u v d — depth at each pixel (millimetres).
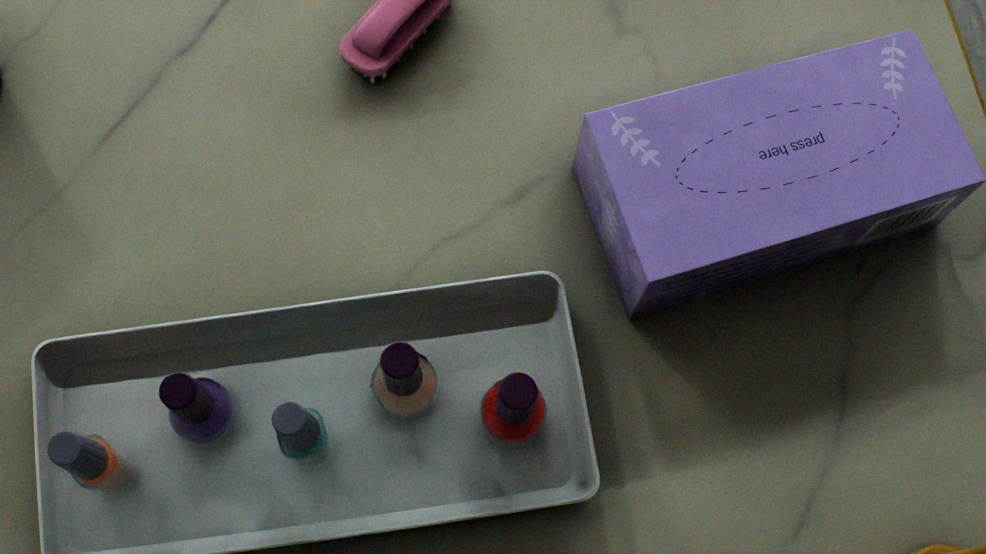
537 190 650
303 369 606
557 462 594
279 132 656
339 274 629
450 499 586
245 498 581
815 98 598
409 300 612
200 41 675
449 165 653
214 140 653
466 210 644
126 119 656
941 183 584
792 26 694
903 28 698
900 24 698
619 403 610
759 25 693
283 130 657
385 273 630
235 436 592
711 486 597
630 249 576
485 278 631
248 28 679
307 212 640
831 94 599
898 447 607
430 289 605
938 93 603
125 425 591
